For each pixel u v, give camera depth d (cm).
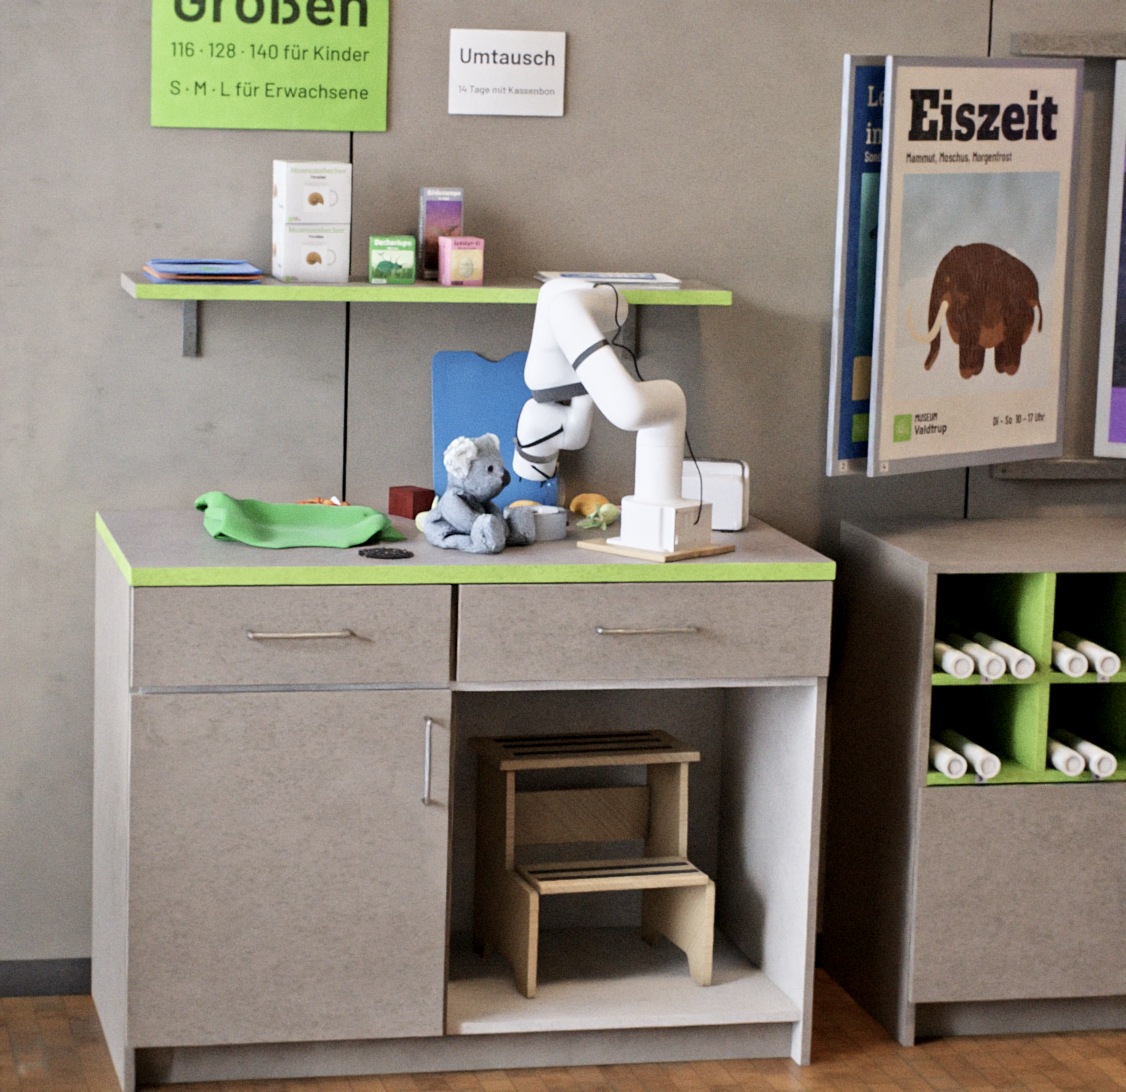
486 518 568.7
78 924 616.1
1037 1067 592.9
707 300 598.4
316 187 586.8
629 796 621.6
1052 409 634.6
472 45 605.3
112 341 600.2
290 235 587.2
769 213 623.5
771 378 628.8
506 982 599.4
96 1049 586.5
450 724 563.1
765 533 602.5
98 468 603.3
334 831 561.6
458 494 574.2
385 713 560.3
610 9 610.5
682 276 621.7
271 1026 564.7
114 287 598.7
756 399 628.8
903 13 623.0
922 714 592.7
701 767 636.8
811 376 630.5
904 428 606.3
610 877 592.7
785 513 633.7
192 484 607.6
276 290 580.8
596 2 609.8
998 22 627.4
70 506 603.3
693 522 575.2
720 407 627.5
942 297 608.4
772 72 619.2
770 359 628.1
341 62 600.5
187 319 601.6
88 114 592.7
